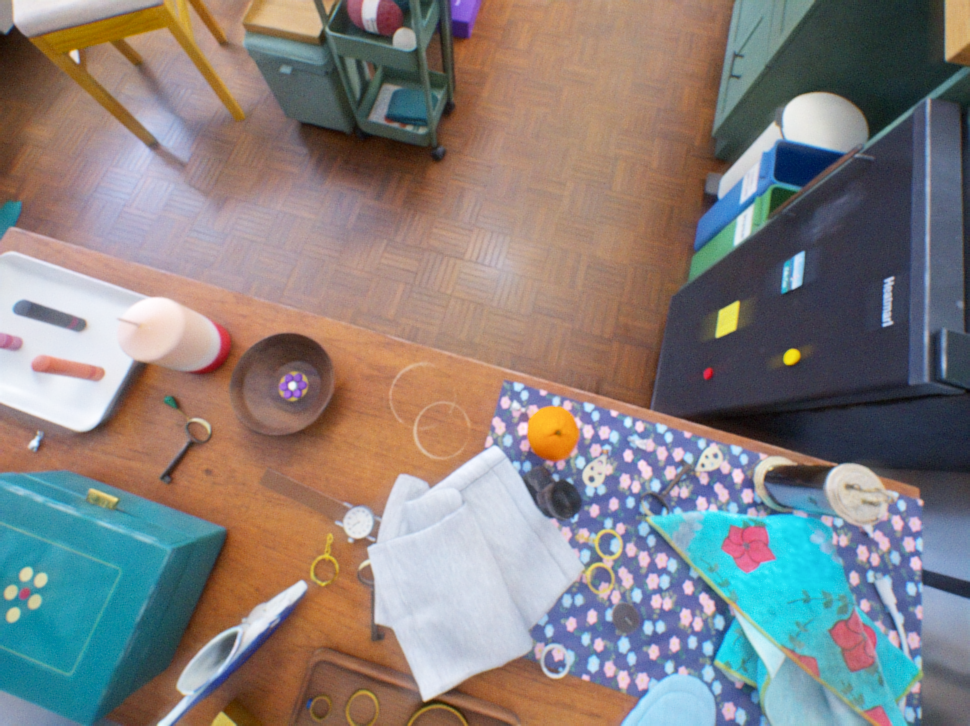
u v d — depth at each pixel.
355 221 1.497
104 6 1.162
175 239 1.484
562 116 1.612
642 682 0.389
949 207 0.547
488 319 1.394
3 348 0.465
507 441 0.449
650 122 1.601
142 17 1.215
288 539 0.426
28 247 0.518
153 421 0.459
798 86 1.224
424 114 1.462
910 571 0.412
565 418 0.409
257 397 0.452
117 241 1.484
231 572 0.418
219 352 0.458
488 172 1.547
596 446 0.446
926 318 0.508
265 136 1.600
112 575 0.335
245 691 0.391
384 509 0.433
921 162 0.576
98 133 1.610
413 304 1.410
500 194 1.522
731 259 1.040
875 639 0.389
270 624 0.348
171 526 0.381
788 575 0.379
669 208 1.500
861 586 0.409
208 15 1.596
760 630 0.372
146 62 1.703
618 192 1.519
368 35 1.226
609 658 0.394
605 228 1.480
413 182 1.538
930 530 0.880
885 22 1.022
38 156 1.584
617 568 0.415
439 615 0.386
